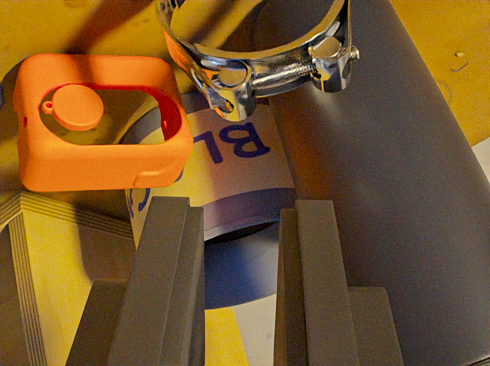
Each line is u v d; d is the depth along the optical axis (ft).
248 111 0.856
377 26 1.017
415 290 0.826
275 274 1.457
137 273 0.276
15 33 1.022
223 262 1.481
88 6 1.020
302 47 0.839
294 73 0.840
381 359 0.273
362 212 0.893
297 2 1.051
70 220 1.469
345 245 0.903
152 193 1.224
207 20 1.119
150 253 0.289
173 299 0.269
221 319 1.734
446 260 0.830
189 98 1.257
